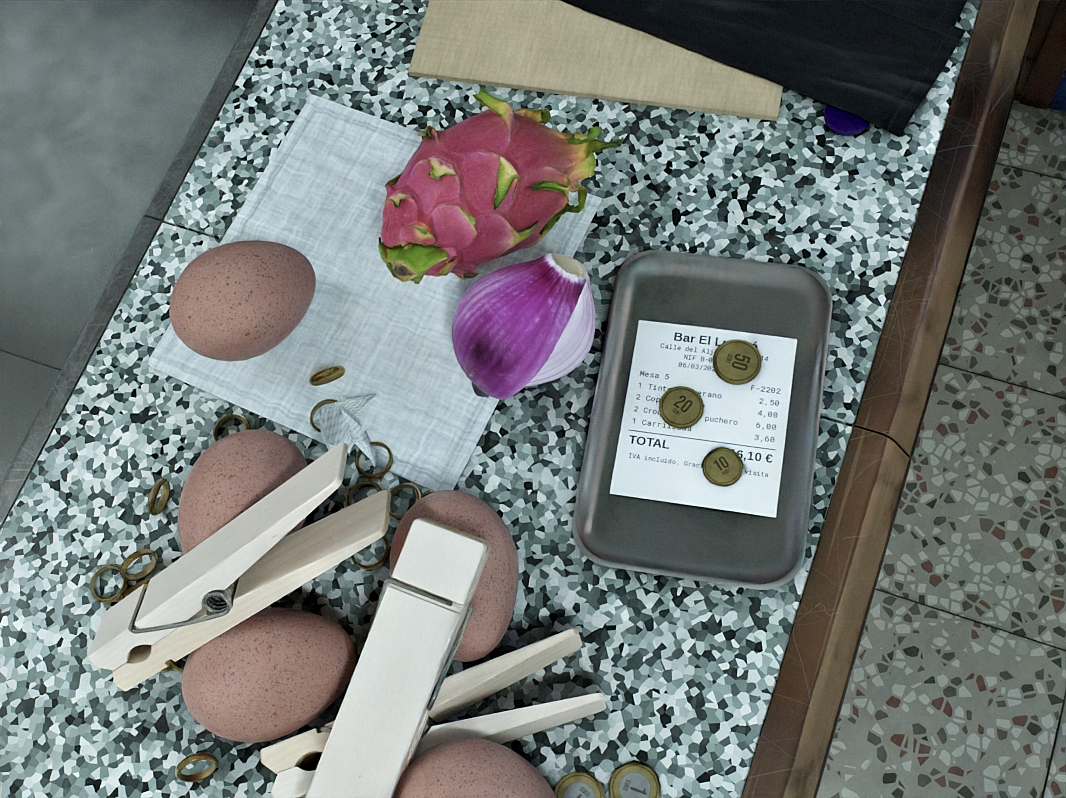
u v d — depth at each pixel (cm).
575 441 64.8
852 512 61.8
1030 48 180.4
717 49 71.1
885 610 164.1
